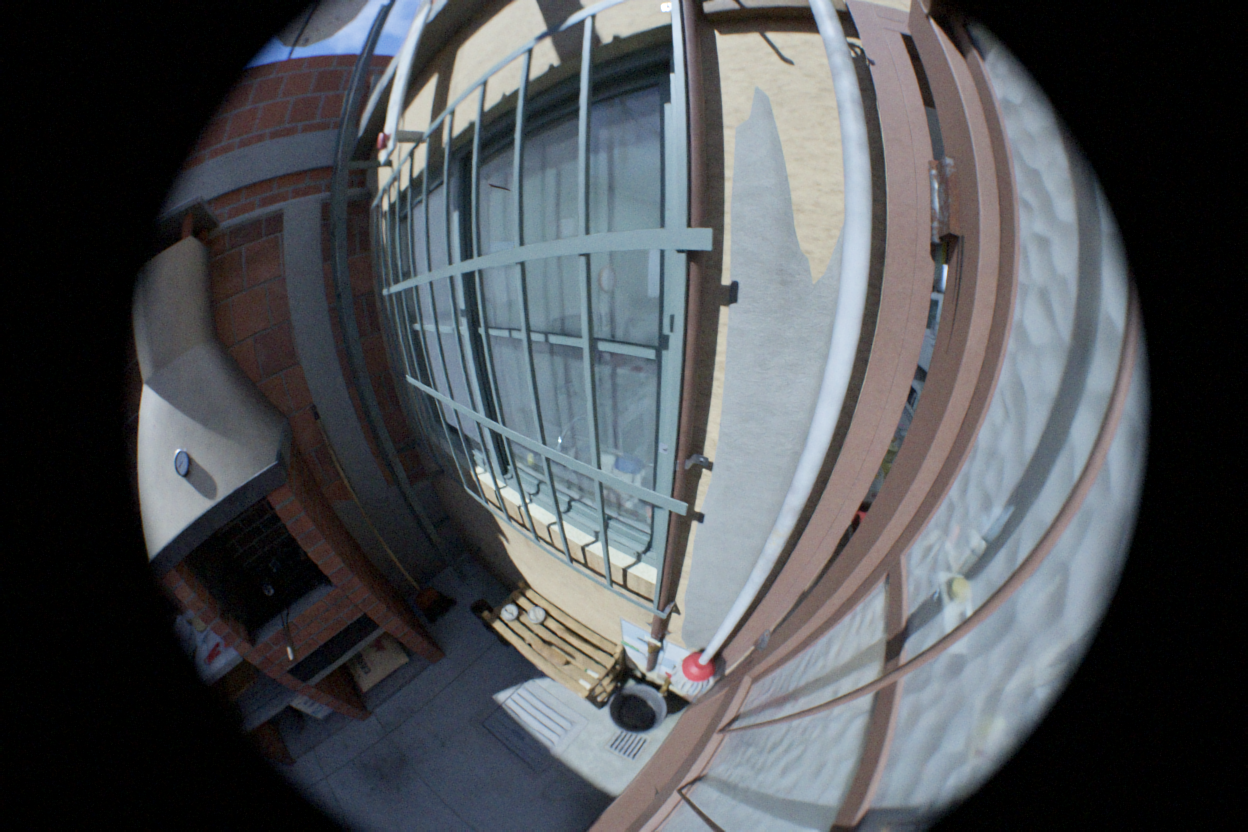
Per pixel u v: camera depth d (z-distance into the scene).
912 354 0.191
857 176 0.119
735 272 0.260
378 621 0.704
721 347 0.304
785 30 0.098
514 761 0.572
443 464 1.079
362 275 0.876
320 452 0.838
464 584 1.506
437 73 0.309
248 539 0.376
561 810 0.360
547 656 0.805
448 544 1.604
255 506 0.449
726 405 0.322
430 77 0.324
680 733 0.593
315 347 0.754
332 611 0.518
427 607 1.186
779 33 0.104
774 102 0.160
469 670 0.989
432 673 0.898
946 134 0.067
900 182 0.134
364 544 1.054
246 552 0.347
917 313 0.175
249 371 0.458
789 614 1.336
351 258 0.796
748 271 0.253
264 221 0.327
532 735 0.734
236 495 0.249
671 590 0.541
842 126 0.108
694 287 0.260
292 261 0.533
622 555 0.631
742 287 0.263
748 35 0.120
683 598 0.533
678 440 0.336
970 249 0.091
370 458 1.096
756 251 0.241
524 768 0.548
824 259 0.213
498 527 0.966
